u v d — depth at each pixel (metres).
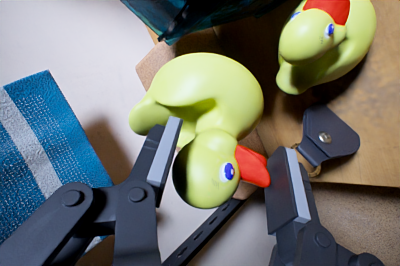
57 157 0.258
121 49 0.397
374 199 0.323
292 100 0.238
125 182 0.077
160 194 0.082
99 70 0.370
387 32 0.156
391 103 0.174
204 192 0.093
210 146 0.101
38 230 0.056
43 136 0.251
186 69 0.111
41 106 0.259
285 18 0.203
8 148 0.233
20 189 0.234
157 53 0.254
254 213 0.532
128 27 0.410
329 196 0.380
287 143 0.271
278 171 0.100
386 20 0.154
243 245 0.499
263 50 0.235
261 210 0.547
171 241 0.403
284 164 0.096
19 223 0.228
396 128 0.180
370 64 0.173
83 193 0.066
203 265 0.434
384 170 0.202
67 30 0.349
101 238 0.272
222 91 0.109
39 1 0.332
